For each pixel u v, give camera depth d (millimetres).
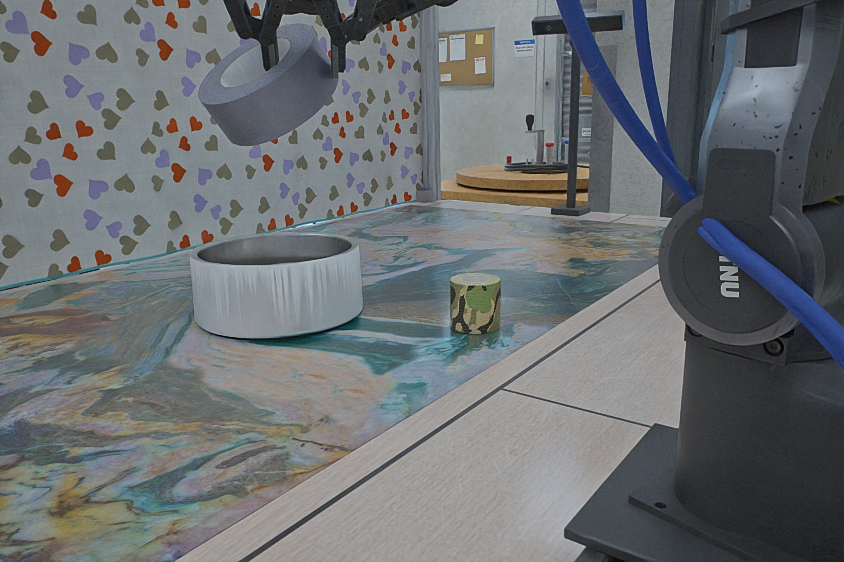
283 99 628
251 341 673
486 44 7785
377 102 1426
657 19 1656
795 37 250
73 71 926
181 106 1063
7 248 887
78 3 918
